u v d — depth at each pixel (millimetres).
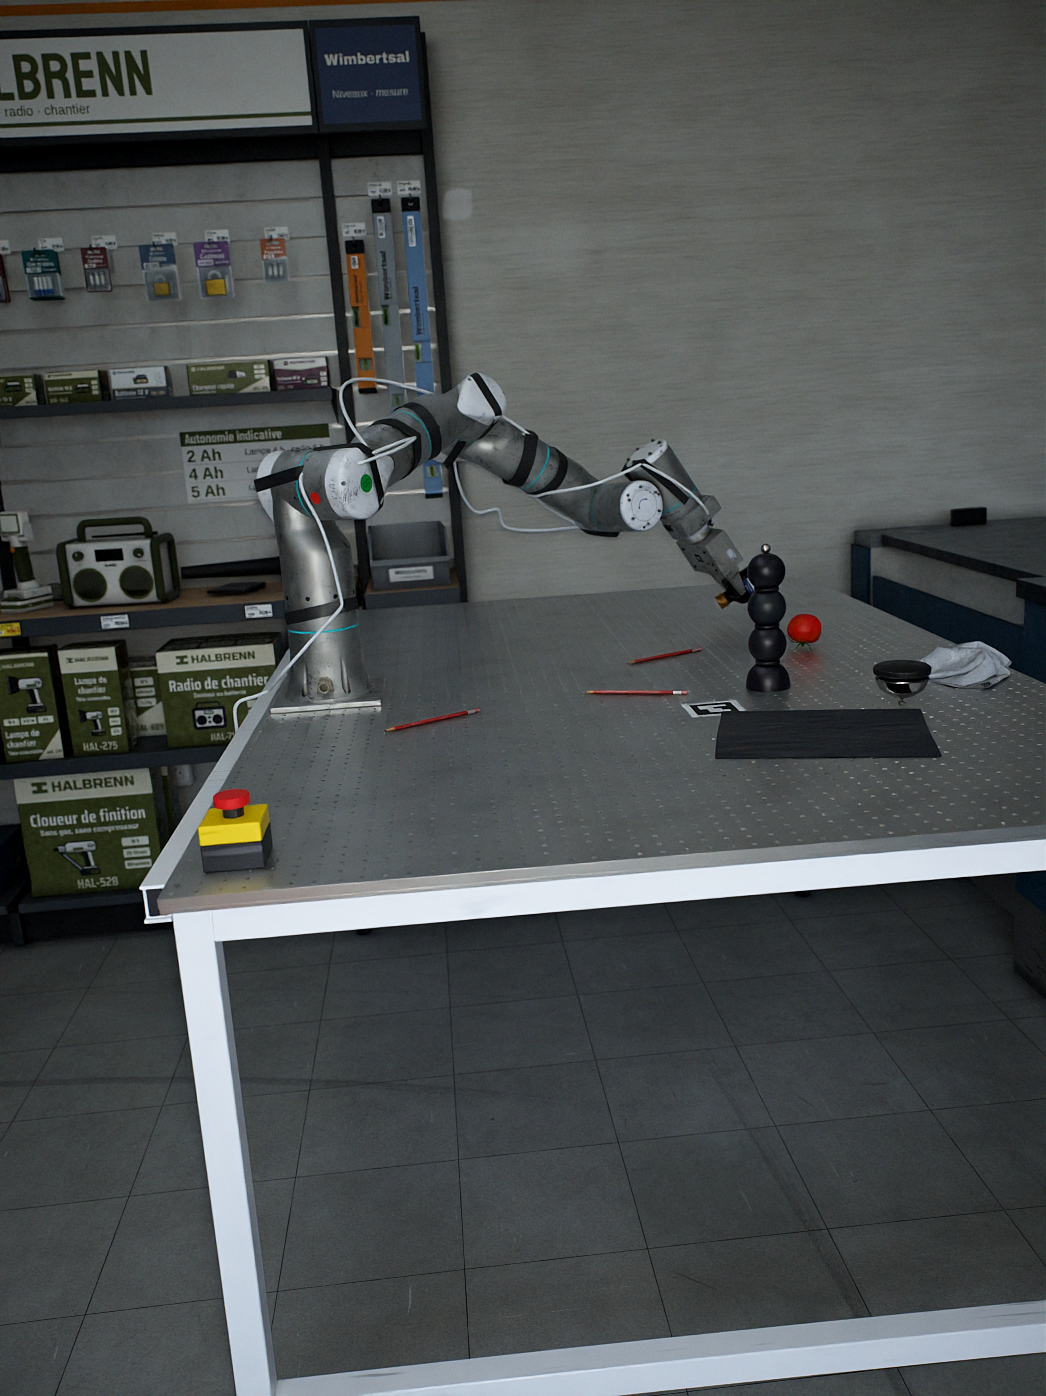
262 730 1990
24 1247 2133
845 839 1349
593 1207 2134
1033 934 2768
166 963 3214
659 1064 2574
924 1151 2232
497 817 1494
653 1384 1500
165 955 3263
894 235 3554
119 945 3346
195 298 3397
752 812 1455
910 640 2356
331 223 3359
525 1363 1507
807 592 2982
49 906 3338
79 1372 1844
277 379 3323
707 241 3514
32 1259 2101
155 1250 2101
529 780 1638
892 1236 2017
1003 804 1427
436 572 3264
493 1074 2576
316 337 3447
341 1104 2502
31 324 3377
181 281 3384
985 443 3715
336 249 3373
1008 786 1488
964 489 3741
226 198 3347
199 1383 1806
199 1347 1875
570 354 3552
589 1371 1490
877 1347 1510
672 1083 2500
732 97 3433
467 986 2975
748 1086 2472
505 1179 2226
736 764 1645
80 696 3248
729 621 2672
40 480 3483
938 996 2784
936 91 3476
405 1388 1481
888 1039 2616
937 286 3597
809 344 3603
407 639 2707
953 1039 2600
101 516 3507
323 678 2109
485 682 2233
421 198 3388
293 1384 1499
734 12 3385
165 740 3391
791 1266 1963
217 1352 1863
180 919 1323
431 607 3127
